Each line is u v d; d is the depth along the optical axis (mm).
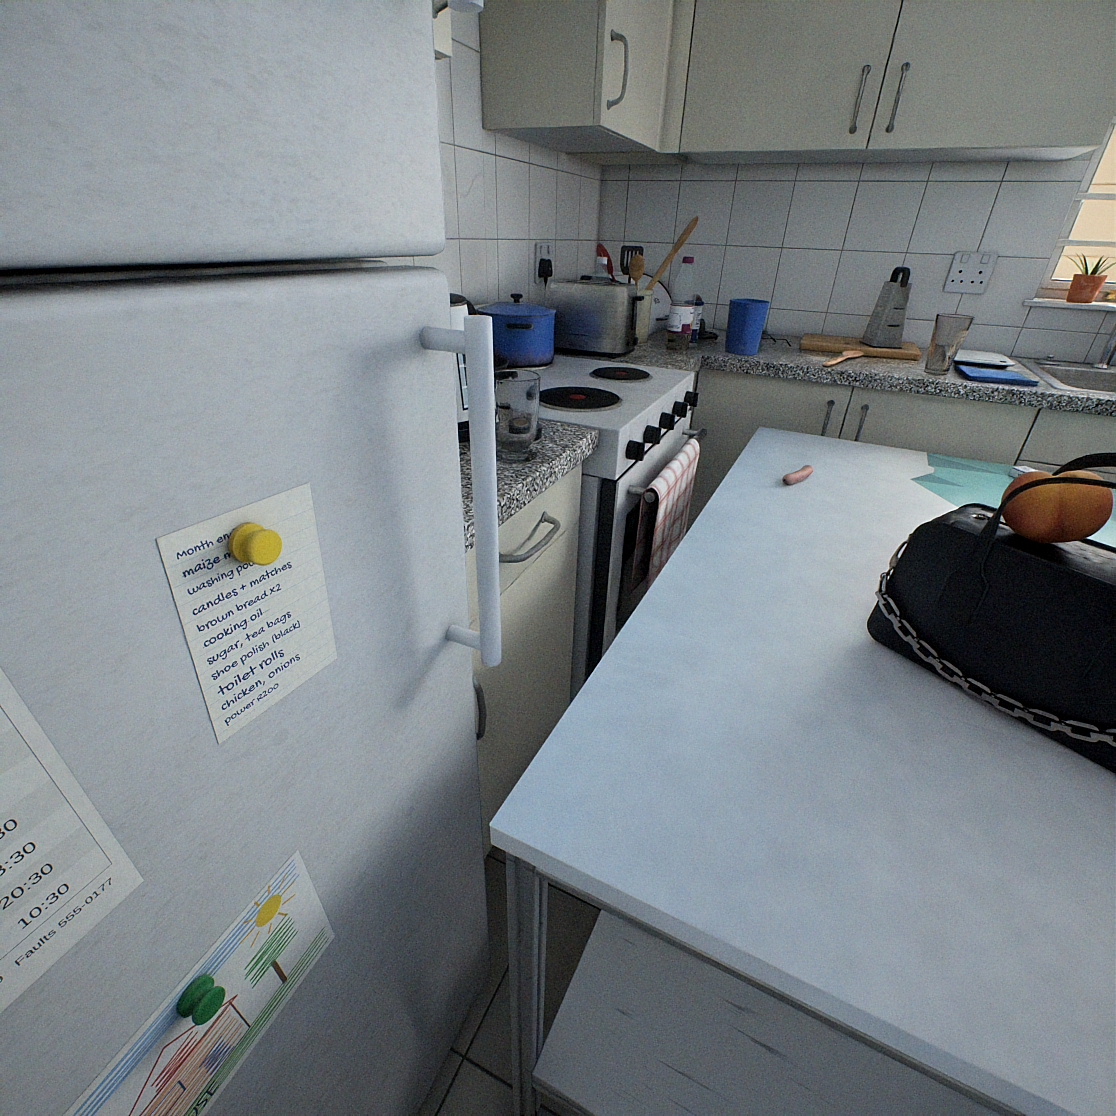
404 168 400
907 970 430
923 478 1337
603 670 714
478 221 1555
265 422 347
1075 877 498
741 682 703
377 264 484
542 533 998
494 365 1376
